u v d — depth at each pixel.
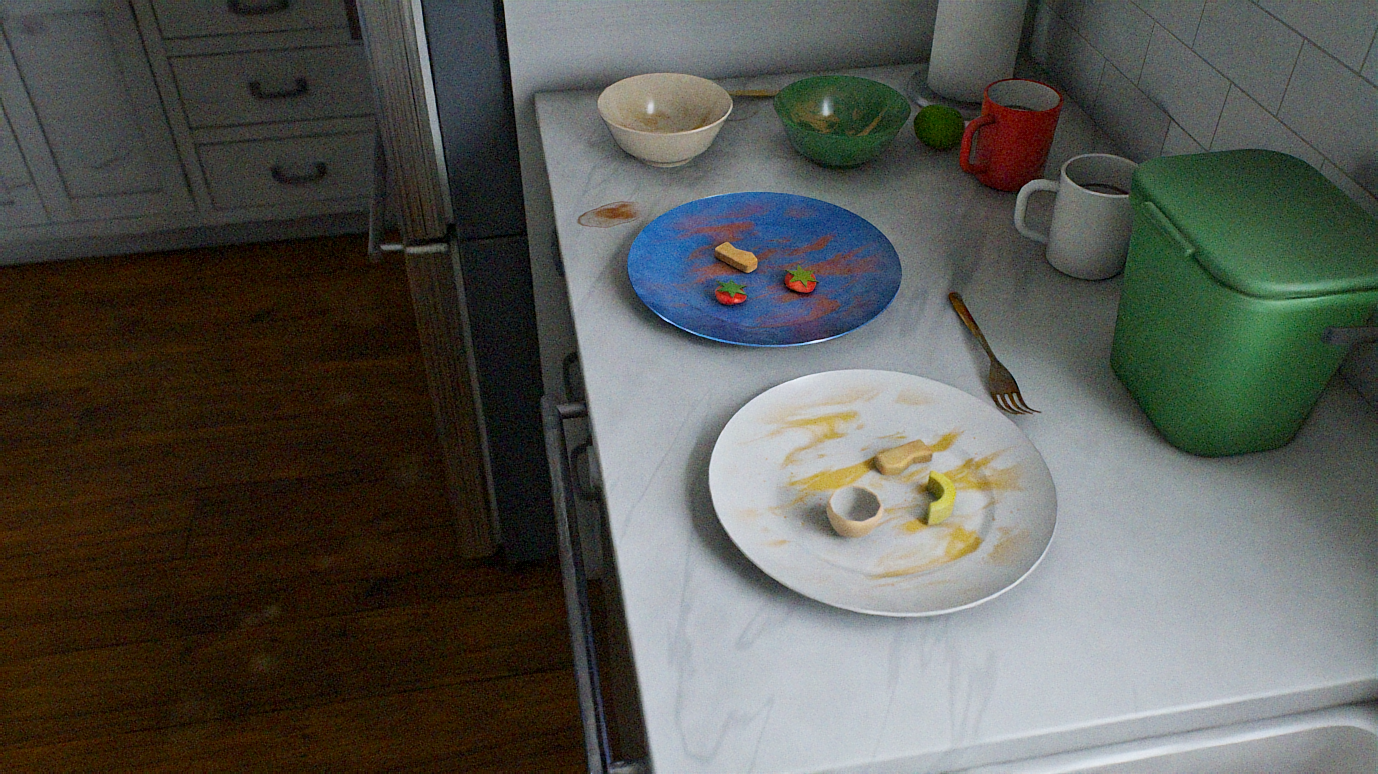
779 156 1.286
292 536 2.083
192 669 1.860
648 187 1.233
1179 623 0.785
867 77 1.443
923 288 1.090
